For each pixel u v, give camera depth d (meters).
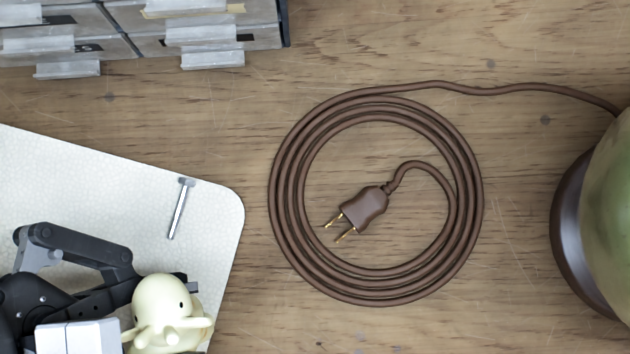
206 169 0.572
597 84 0.582
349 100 0.573
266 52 0.581
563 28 0.585
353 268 0.561
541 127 0.578
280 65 0.580
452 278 0.566
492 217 0.571
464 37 0.584
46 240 0.414
